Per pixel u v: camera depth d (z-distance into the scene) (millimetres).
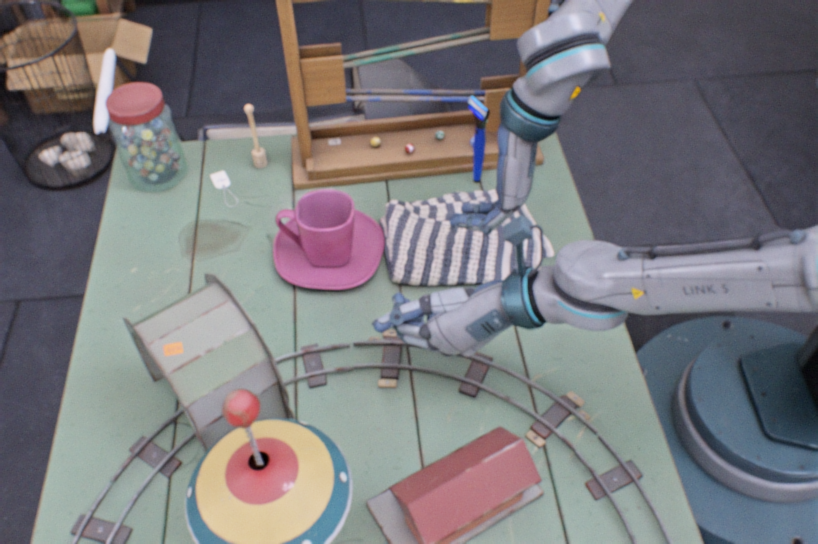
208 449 761
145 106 1061
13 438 1593
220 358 792
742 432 1410
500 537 802
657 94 2300
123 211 1128
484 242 1014
